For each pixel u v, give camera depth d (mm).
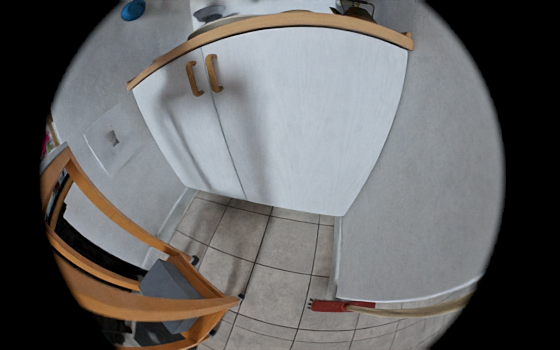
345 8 297
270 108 356
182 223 832
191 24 474
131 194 496
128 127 416
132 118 433
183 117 444
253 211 879
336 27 157
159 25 279
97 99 197
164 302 132
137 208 534
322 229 755
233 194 760
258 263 654
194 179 770
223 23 220
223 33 201
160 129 523
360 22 121
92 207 253
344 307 348
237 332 382
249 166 554
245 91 333
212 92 351
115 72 226
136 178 524
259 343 339
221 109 391
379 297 178
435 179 130
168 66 287
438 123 113
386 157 320
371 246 315
